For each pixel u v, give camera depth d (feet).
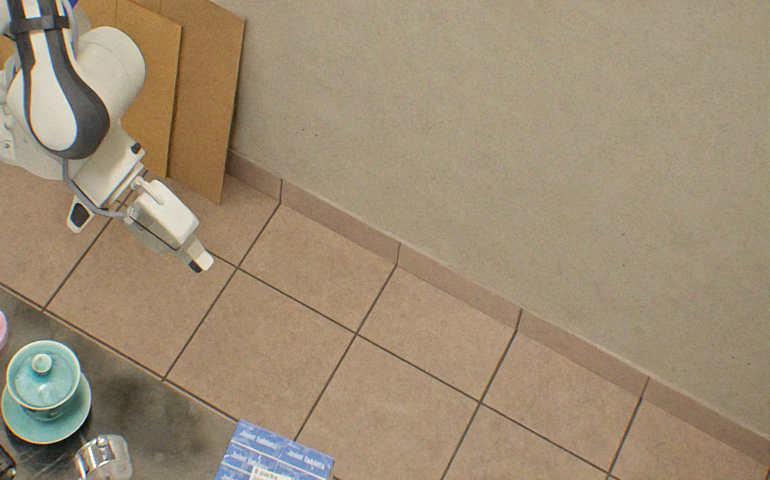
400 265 10.959
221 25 10.220
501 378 10.548
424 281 10.940
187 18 10.323
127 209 6.407
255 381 10.303
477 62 9.335
